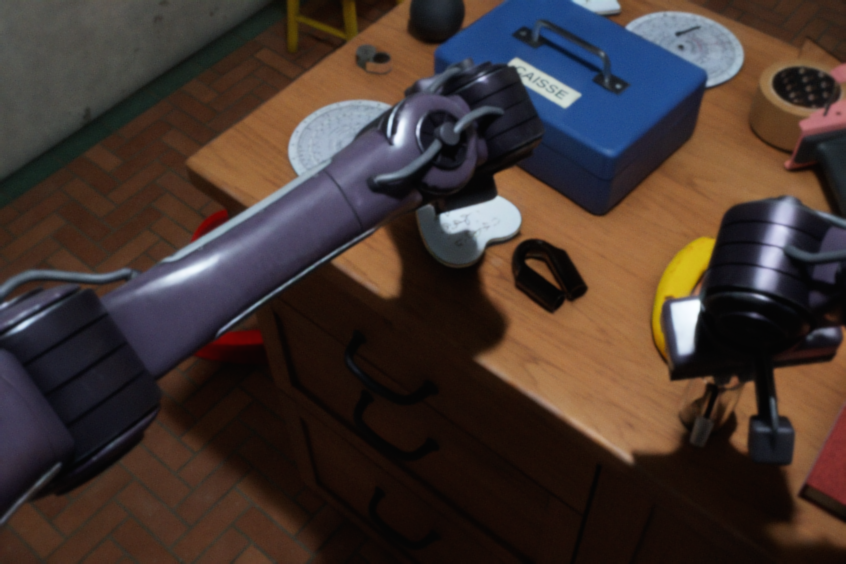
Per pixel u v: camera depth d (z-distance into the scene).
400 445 1.256
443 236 0.961
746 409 0.837
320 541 1.732
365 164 0.580
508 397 0.880
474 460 1.119
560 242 0.961
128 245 2.186
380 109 1.085
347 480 1.527
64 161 2.362
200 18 2.572
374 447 1.314
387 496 1.438
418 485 1.286
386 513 1.499
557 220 0.980
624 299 0.915
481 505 1.198
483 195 0.769
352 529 1.747
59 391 0.441
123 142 2.402
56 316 0.448
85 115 2.428
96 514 1.774
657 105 0.954
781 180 1.010
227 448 1.855
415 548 1.359
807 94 1.066
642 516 0.908
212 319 0.511
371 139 0.594
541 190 1.007
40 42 2.211
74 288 0.474
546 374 0.863
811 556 0.753
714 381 0.730
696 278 0.904
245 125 1.078
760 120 1.033
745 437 0.820
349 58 1.149
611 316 0.903
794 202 0.527
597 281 0.929
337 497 1.624
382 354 1.079
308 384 1.349
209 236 0.527
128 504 1.785
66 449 0.414
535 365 0.870
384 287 0.929
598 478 0.919
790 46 1.149
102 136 2.416
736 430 0.824
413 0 1.136
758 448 0.555
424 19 1.127
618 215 0.983
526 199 0.999
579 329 0.894
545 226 0.975
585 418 0.834
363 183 0.575
